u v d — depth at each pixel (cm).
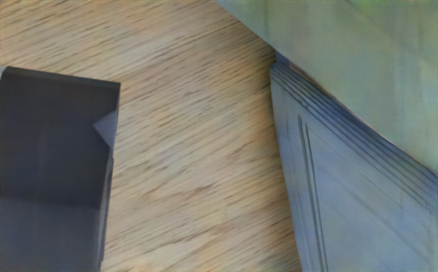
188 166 70.8
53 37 57.1
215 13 64.8
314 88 58.0
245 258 80.9
